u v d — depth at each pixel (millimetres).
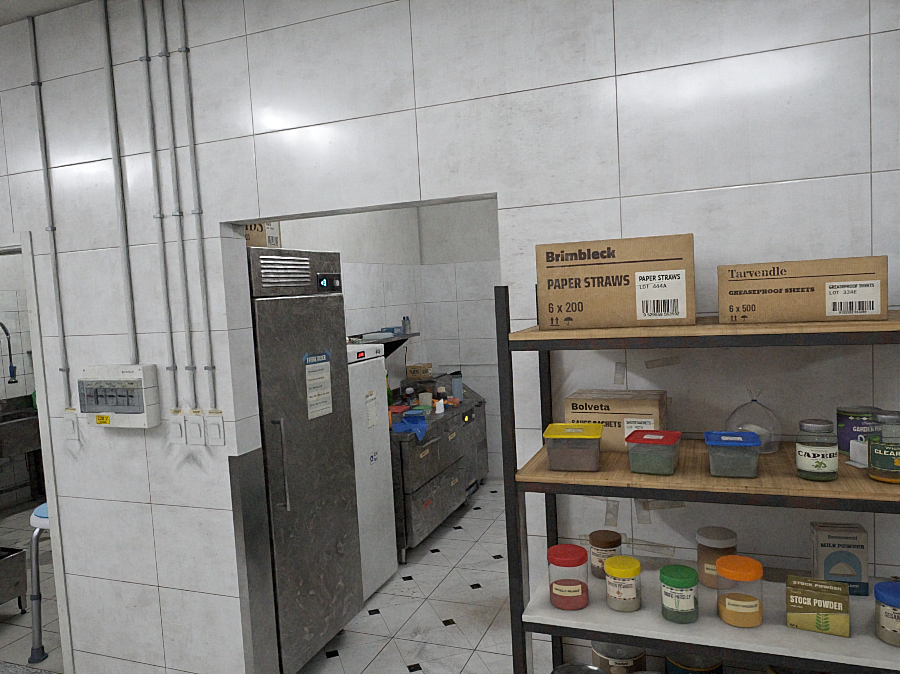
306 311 3111
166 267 2650
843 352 1832
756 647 1536
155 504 2780
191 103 2538
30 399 6394
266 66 2406
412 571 4281
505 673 3095
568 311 1696
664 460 1619
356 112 2295
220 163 2514
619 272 1649
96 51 2682
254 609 2674
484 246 6080
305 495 3066
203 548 2708
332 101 2324
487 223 6051
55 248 2857
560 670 1879
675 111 1931
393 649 3357
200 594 2735
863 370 1819
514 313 2156
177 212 2578
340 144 2327
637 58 1956
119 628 2918
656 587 1846
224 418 2613
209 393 2603
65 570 3008
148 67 2588
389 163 2267
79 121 2746
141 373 2646
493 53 2107
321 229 4702
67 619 3014
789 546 1924
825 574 1753
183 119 2558
